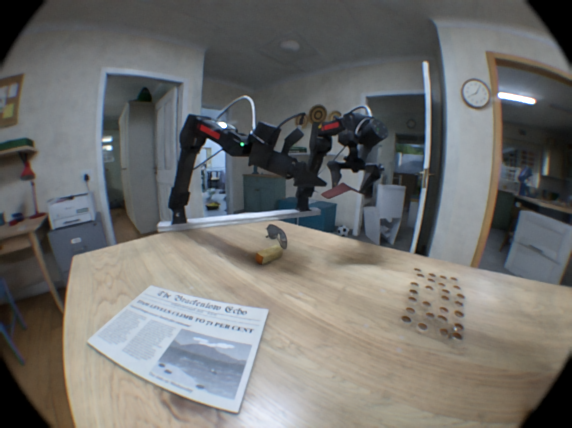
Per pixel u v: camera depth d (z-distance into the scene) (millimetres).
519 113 1944
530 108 1548
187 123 566
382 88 2110
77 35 723
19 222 652
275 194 3272
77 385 109
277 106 3245
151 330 254
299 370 223
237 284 431
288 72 2752
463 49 957
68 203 916
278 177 3229
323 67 2497
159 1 902
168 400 152
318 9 1253
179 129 1955
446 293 354
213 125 530
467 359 179
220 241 673
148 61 1413
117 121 3992
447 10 803
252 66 2517
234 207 3739
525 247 1206
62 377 389
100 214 1323
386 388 178
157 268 462
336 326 307
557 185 1836
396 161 8938
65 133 995
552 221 853
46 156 890
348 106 2468
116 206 4231
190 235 715
